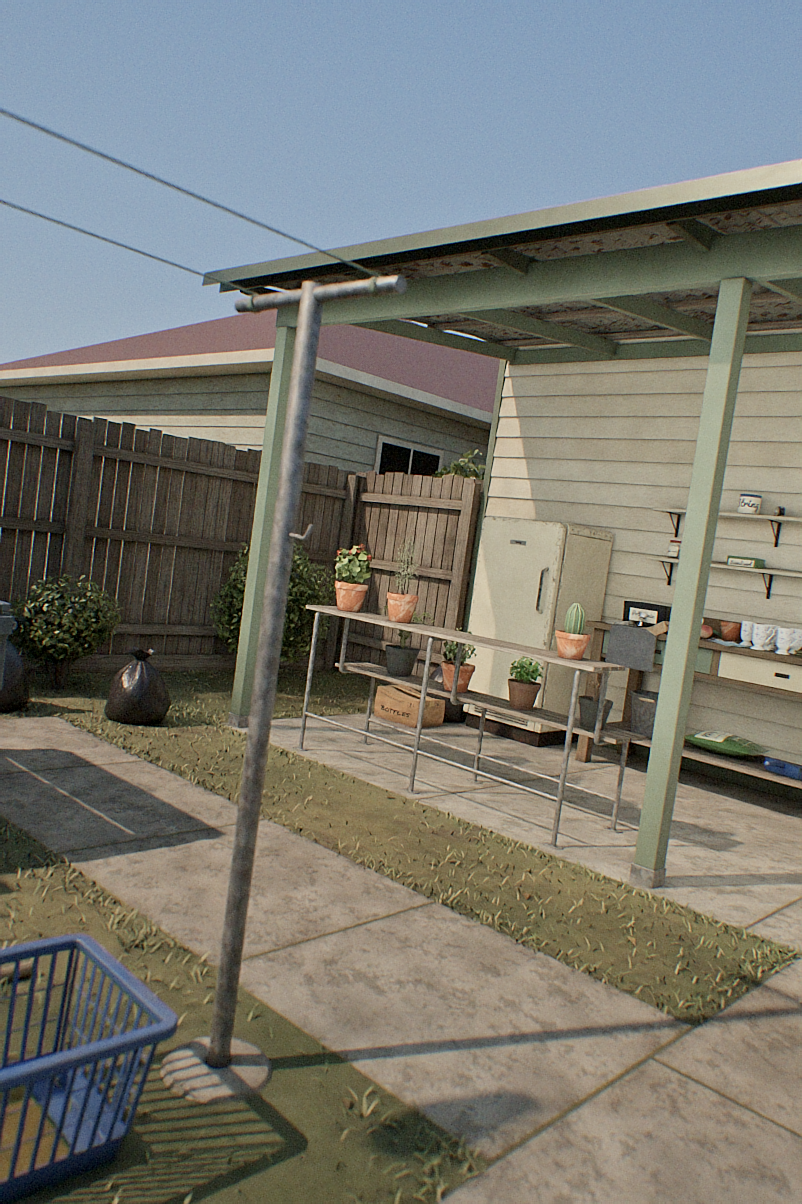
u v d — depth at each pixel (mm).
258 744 1886
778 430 5412
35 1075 1440
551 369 6538
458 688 4623
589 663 3796
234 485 6995
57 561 6053
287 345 5117
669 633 3443
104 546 6283
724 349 3346
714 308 5057
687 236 3310
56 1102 1771
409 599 4527
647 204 3123
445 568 7161
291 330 5123
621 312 4654
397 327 5818
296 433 1847
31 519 5888
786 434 5376
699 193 2995
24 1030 1812
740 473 5561
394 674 4941
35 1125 1682
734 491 5585
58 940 1869
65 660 5564
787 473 5369
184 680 6421
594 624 5470
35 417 5816
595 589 5997
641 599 5980
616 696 6066
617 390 6161
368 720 5248
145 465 6439
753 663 4850
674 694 3417
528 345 6535
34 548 5928
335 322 4862
